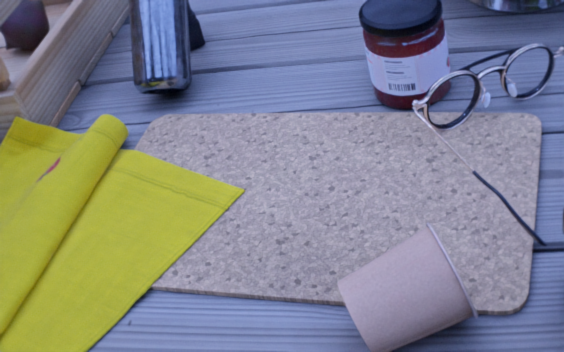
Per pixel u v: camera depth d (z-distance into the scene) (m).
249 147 0.636
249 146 0.637
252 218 0.570
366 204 0.554
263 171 0.608
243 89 0.713
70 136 0.708
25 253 0.577
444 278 0.420
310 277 0.513
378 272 0.436
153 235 0.576
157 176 0.630
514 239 0.497
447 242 0.509
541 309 0.456
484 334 0.452
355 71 0.695
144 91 0.718
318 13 0.793
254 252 0.543
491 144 0.573
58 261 0.579
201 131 0.668
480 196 0.534
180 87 0.702
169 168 0.634
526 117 0.587
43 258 0.575
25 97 0.690
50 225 0.594
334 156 0.603
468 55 0.676
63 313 0.540
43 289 0.562
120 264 0.559
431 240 0.432
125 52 0.823
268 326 0.496
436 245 0.428
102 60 0.822
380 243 0.522
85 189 0.624
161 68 0.689
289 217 0.562
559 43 0.664
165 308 0.527
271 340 0.487
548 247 0.495
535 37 0.677
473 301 0.467
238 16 0.826
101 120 0.670
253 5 0.840
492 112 0.609
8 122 0.693
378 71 0.622
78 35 0.783
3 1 0.659
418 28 0.585
